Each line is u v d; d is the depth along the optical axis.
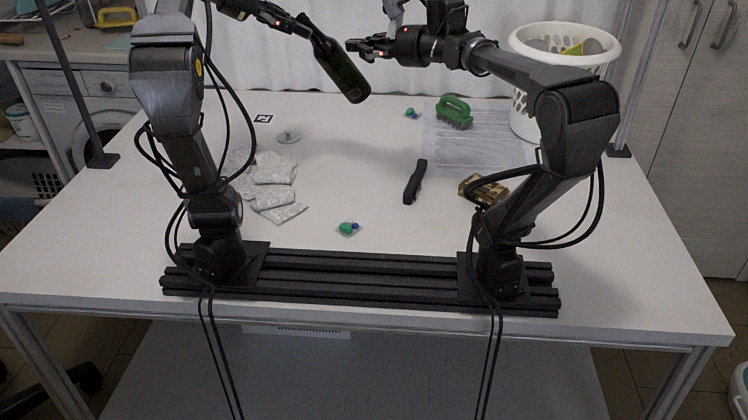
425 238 1.109
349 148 1.401
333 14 1.527
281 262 0.995
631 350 1.879
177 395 1.479
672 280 1.011
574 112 0.607
